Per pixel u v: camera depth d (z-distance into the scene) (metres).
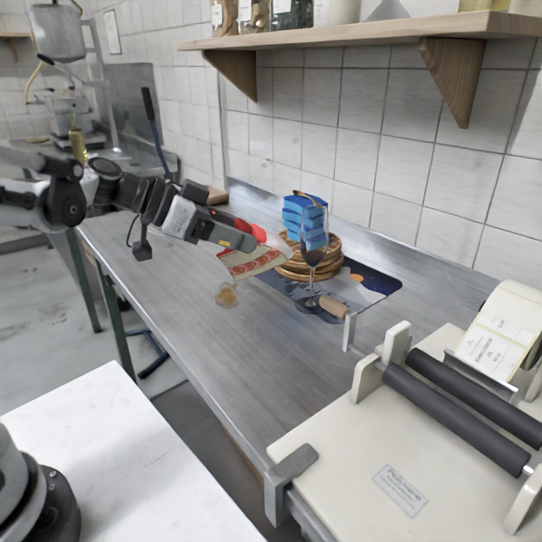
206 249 1.083
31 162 0.331
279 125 1.278
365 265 0.988
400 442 0.512
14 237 2.966
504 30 0.549
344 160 1.093
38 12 1.697
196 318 0.790
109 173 0.478
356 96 0.996
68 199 0.394
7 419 0.584
